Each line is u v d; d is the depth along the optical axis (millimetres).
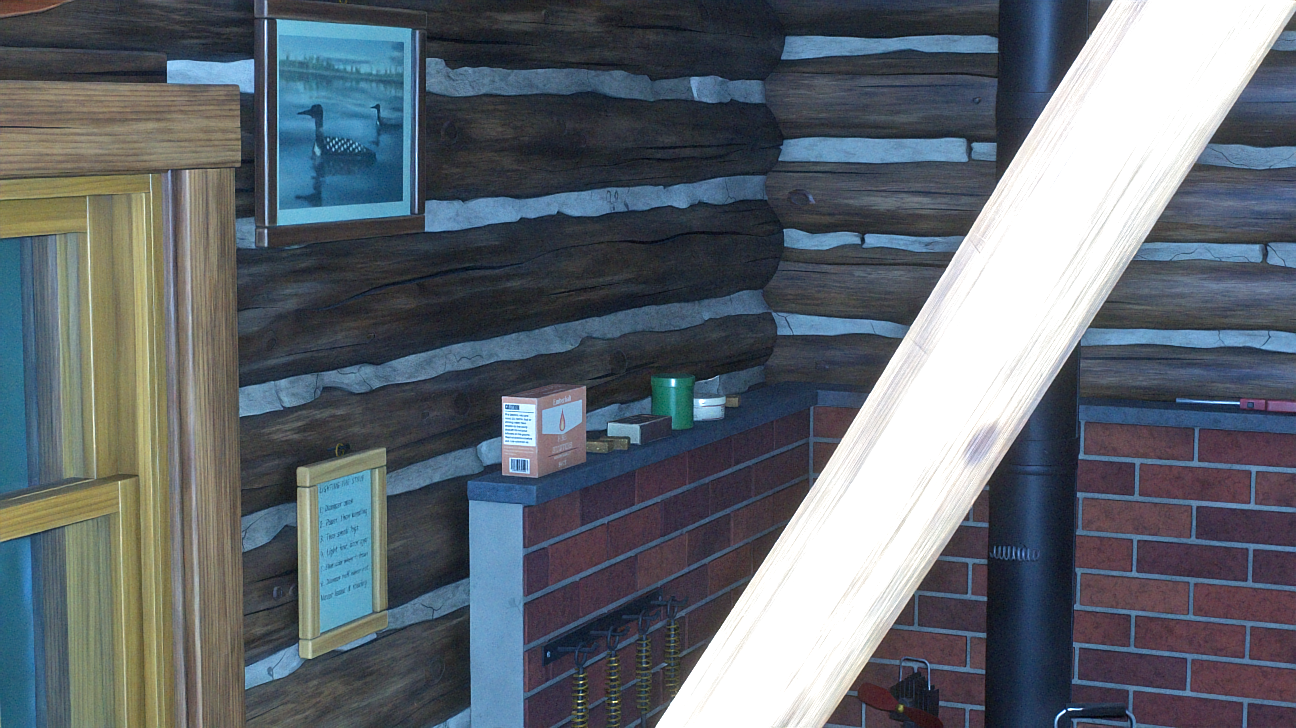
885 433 624
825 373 4472
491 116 3341
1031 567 3775
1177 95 588
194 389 2601
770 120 4423
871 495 628
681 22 3970
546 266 3513
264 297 2789
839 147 4426
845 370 4452
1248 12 582
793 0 4399
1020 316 606
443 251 3225
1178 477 4072
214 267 2625
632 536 3585
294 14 2760
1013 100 3702
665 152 3933
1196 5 581
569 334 3678
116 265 2589
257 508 2834
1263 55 594
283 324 2833
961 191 4312
